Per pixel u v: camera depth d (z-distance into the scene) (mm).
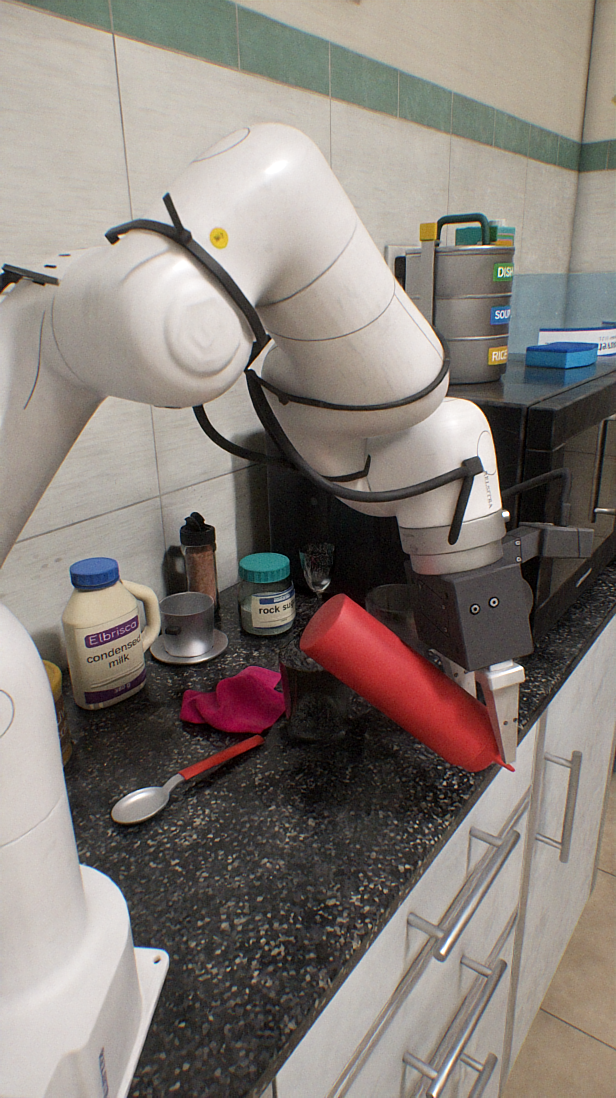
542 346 1043
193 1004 449
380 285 404
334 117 1072
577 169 1932
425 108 1269
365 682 527
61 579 834
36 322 389
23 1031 357
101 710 759
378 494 458
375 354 418
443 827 588
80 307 348
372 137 1158
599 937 1465
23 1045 350
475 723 547
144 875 547
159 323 325
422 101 1256
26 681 330
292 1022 437
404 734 707
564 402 768
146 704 768
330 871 547
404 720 542
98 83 752
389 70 1161
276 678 808
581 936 1468
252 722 719
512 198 1633
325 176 364
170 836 585
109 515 873
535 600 812
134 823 593
